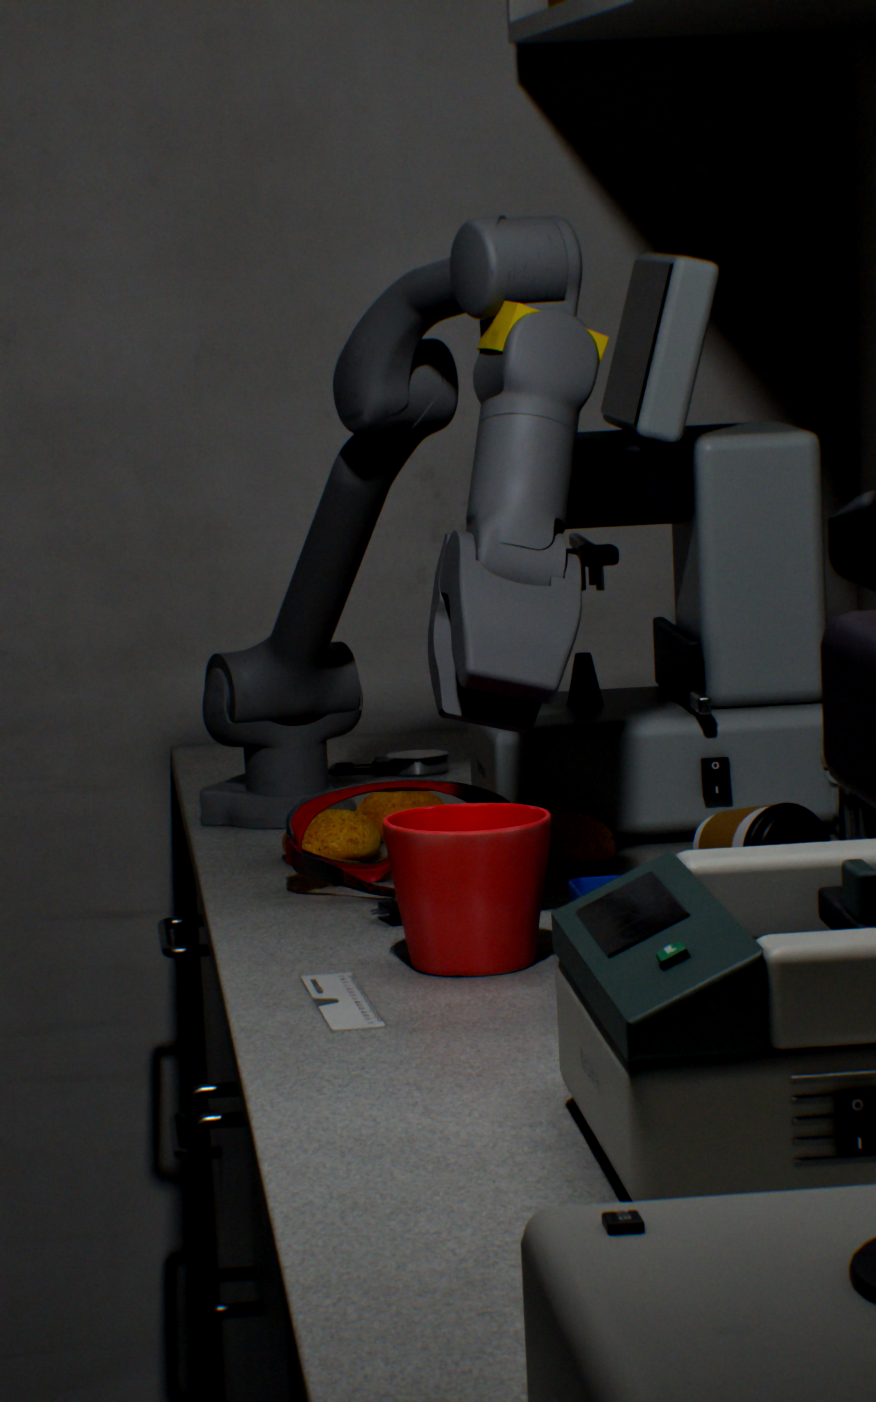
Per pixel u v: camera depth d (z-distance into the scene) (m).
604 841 2.767
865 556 1.207
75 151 3.404
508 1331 1.667
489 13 3.424
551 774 2.826
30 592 3.453
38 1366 3.550
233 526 3.463
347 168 3.430
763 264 3.478
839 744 1.371
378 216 3.438
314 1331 1.680
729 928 1.851
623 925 1.947
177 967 3.513
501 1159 1.959
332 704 3.021
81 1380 3.556
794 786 2.845
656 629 2.985
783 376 3.494
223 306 3.436
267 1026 2.294
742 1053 1.795
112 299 3.425
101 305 3.425
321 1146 2.002
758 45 3.451
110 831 3.490
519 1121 2.036
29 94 3.394
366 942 2.534
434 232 3.445
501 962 2.409
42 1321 3.545
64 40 3.391
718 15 2.896
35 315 3.420
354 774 3.220
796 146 3.467
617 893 2.016
